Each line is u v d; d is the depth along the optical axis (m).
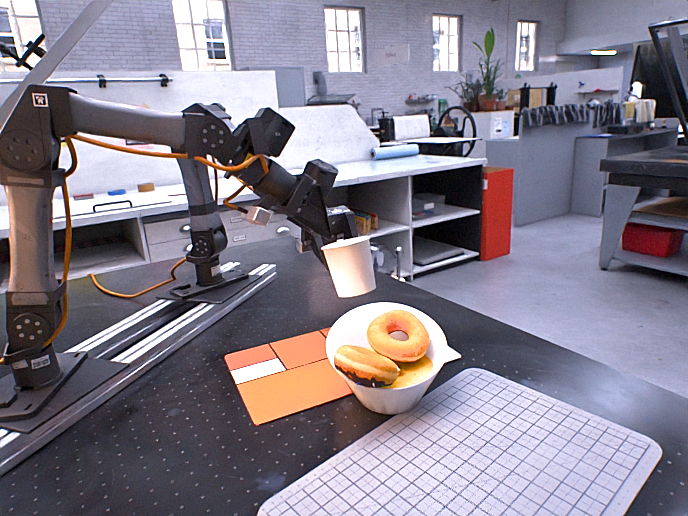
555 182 5.393
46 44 9.332
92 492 0.589
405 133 7.637
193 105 0.986
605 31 16.239
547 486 0.552
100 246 2.928
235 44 11.145
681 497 0.529
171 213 2.612
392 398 0.670
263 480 0.591
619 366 2.381
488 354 0.856
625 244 3.748
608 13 16.034
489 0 15.137
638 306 3.046
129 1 9.796
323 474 0.592
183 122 0.707
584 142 5.339
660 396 0.707
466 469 0.585
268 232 2.967
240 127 0.757
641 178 3.325
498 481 0.563
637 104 5.951
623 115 5.850
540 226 5.154
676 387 2.182
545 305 3.147
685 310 2.949
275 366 0.856
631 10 15.421
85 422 0.731
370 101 13.538
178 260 1.572
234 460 0.629
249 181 0.769
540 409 0.691
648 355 2.465
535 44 16.992
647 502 0.525
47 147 0.639
